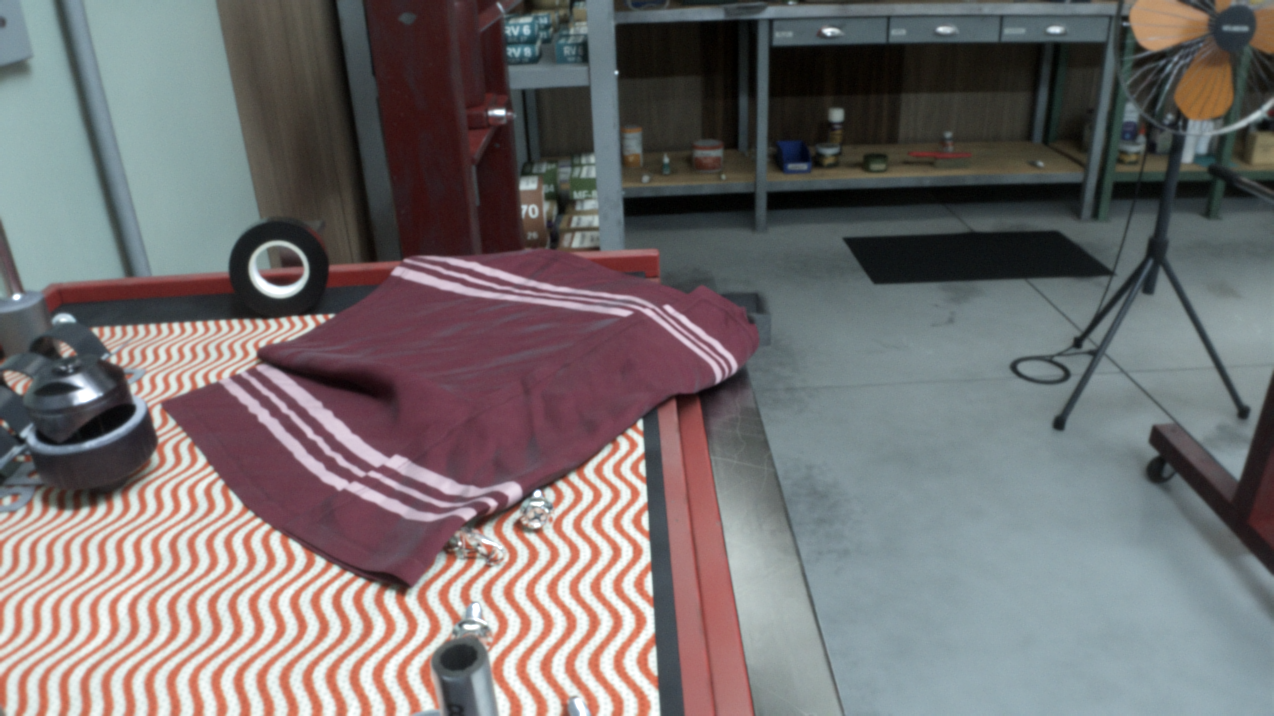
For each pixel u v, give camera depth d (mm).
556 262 611
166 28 862
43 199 663
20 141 634
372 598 329
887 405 2403
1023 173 3650
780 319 2919
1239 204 3883
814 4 3297
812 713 331
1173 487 2013
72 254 700
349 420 445
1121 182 4213
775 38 3332
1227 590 1697
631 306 558
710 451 494
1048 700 1488
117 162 728
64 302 616
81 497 393
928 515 1968
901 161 3858
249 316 577
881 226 3711
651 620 315
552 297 579
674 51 3943
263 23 1114
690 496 456
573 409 445
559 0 2029
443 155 929
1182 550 1814
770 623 374
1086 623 1646
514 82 1450
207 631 315
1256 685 1478
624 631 310
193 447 429
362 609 324
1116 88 3473
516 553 351
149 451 392
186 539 364
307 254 559
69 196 697
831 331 2825
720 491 460
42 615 322
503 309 562
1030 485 2050
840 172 3724
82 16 674
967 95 4065
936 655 1598
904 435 2266
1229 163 3754
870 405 2407
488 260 614
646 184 3654
